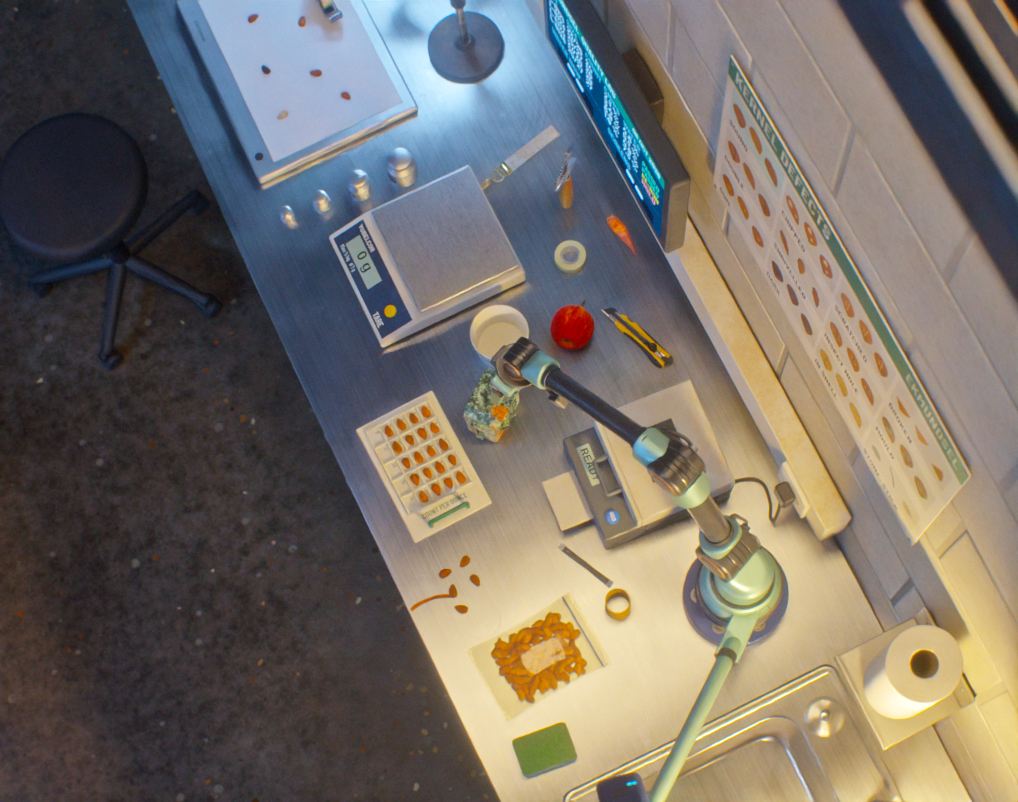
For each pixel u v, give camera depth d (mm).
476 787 3905
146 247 4274
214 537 4080
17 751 3971
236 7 3393
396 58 3371
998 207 820
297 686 3982
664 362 3177
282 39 3370
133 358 4202
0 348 4226
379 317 3204
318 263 3271
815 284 2451
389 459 3160
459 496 3137
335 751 3940
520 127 3321
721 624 2957
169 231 4282
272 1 3393
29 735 3980
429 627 3087
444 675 3064
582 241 3257
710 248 3014
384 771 3923
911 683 2502
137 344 4211
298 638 4010
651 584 3088
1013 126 856
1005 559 2201
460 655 3072
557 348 3206
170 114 4363
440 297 3170
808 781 3129
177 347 4204
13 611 4057
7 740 3979
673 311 3214
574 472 3083
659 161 2674
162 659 4012
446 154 3314
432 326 3228
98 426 4163
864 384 2443
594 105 2917
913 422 2297
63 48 4429
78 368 4203
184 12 3398
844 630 3050
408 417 3178
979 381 1996
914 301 2092
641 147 2722
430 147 3319
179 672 4002
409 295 3191
